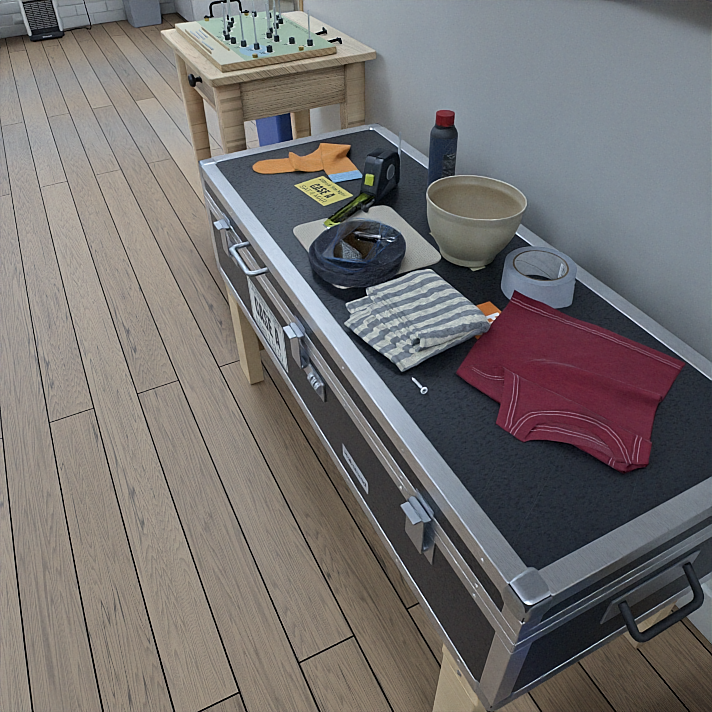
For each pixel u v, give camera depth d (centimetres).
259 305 126.0
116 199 252.4
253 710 108.5
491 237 97.1
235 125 154.7
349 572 128.3
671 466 72.8
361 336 89.3
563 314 94.1
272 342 125.7
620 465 71.7
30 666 114.4
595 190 108.9
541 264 101.1
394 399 81.6
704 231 91.7
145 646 117.2
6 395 168.5
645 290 105.7
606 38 96.5
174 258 218.4
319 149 140.6
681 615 75.7
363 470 96.0
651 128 94.4
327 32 171.2
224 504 141.3
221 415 161.9
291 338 101.4
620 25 93.4
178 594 125.1
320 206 121.1
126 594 125.2
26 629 119.7
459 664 83.1
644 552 66.8
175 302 199.0
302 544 133.4
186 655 115.9
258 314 129.5
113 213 243.7
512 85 119.5
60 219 241.0
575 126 108.3
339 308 96.6
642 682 110.7
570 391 82.0
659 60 89.4
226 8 440.2
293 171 132.8
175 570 129.1
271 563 130.1
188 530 136.3
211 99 162.3
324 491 143.6
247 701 109.7
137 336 186.6
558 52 106.3
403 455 77.6
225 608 122.8
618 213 105.8
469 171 141.4
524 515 68.2
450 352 88.5
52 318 193.9
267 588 125.9
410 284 95.4
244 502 141.6
